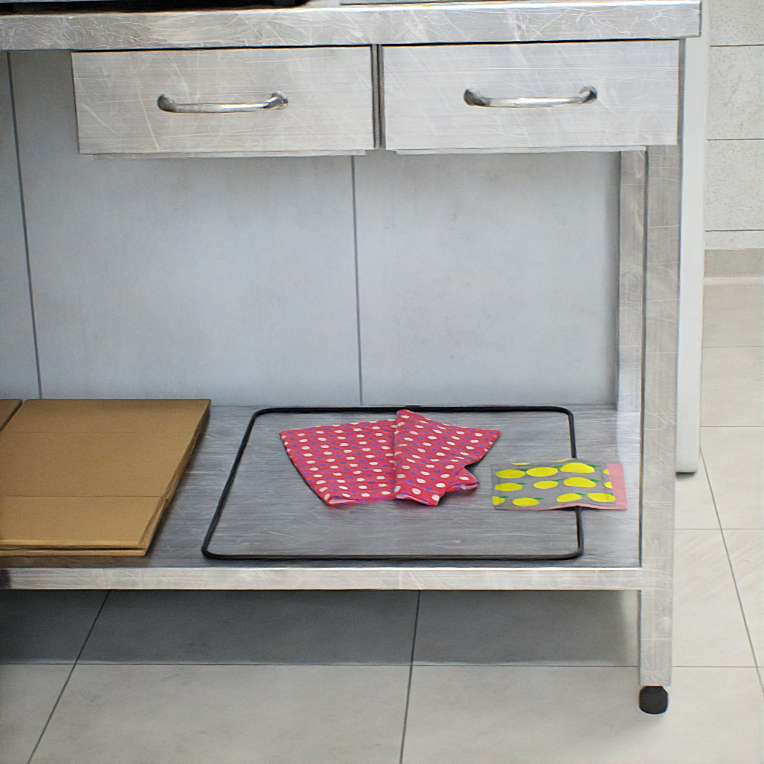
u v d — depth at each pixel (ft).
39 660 8.326
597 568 7.503
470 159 9.089
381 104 7.009
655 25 6.711
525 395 9.461
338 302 9.369
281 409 9.344
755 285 13.518
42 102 9.141
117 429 8.963
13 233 9.368
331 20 6.783
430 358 9.432
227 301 9.407
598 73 6.845
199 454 8.831
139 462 8.538
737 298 13.237
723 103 13.174
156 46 6.858
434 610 8.677
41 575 7.678
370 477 8.448
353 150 7.073
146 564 7.667
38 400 9.396
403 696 7.911
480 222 9.187
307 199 9.208
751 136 13.236
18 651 8.415
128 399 9.368
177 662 8.267
